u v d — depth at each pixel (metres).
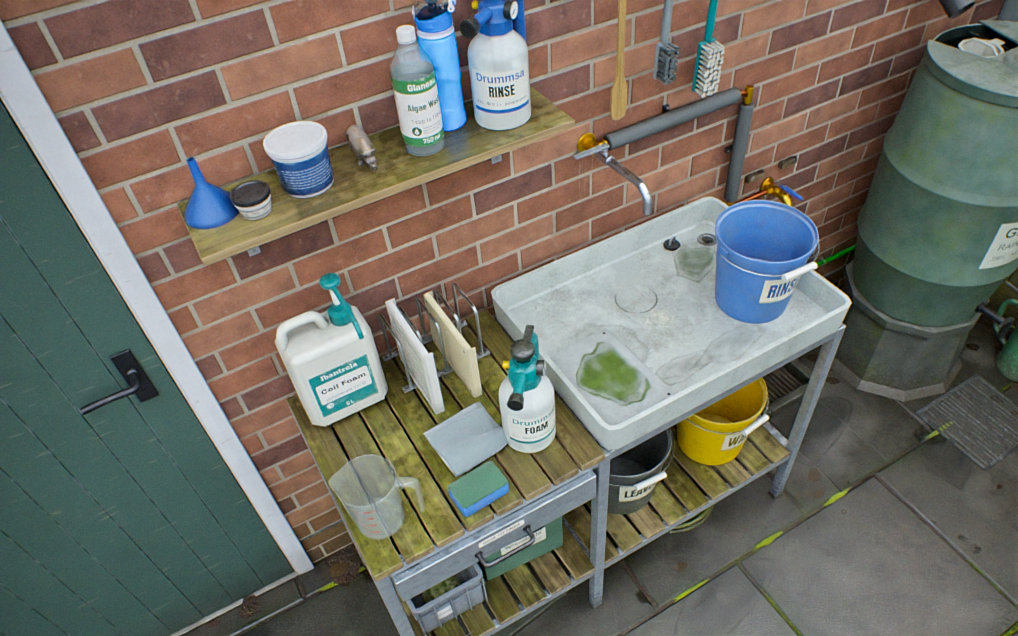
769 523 2.384
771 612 2.190
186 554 2.036
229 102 1.318
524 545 1.591
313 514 2.213
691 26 1.753
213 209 1.313
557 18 1.550
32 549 1.739
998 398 2.657
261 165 1.425
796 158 2.275
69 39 1.125
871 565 2.269
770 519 2.394
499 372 1.779
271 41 1.284
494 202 1.793
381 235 1.683
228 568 2.171
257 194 1.307
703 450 2.166
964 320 2.455
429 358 1.564
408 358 1.718
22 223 1.263
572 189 1.898
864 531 2.346
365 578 2.336
